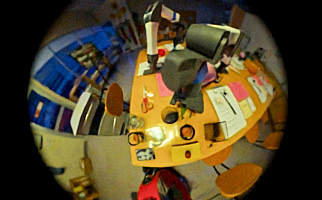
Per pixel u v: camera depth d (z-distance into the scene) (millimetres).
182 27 288
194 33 67
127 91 1513
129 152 828
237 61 387
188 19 2311
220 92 287
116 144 922
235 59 409
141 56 721
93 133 439
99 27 1420
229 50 118
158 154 226
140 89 427
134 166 690
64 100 634
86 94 435
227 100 249
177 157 184
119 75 2039
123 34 2214
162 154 223
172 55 78
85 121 339
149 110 340
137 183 507
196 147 186
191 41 83
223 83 317
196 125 254
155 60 375
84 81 1226
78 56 520
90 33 1092
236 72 330
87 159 670
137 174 608
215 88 309
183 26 291
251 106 174
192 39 78
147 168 551
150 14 149
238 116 193
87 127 362
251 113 158
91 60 822
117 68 2447
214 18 1573
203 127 241
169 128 276
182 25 284
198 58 76
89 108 402
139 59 683
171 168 590
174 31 1156
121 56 3379
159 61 539
